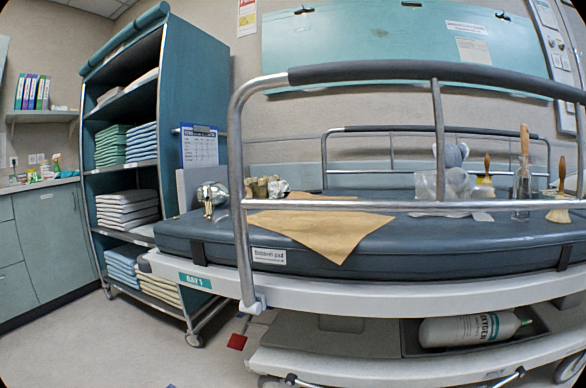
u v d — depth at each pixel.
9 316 0.545
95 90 1.134
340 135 1.136
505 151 0.851
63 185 1.110
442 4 0.790
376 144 1.088
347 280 0.421
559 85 0.164
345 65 0.289
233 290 0.460
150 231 1.081
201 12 1.285
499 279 0.315
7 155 0.873
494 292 0.289
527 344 0.346
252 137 1.294
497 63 0.750
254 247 0.463
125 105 1.046
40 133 1.179
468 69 0.230
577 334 0.236
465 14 0.754
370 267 0.394
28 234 0.817
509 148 0.770
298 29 1.078
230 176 0.374
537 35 0.597
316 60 1.077
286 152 1.241
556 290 0.228
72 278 1.117
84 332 0.853
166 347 0.929
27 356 0.461
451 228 0.396
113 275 1.209
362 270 0.399
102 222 1.165
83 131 1.100
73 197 1.194
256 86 0.340
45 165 1.191
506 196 0.633
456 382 0.382
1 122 0.767
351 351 0.581
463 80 0.243
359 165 1.108
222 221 0.567
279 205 0.357
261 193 0.837
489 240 0.318
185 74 0.888
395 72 0.271
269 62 1.157
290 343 0.643
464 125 0.921
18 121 0.903
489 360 0.373
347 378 0.482
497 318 0.460
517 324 0.421
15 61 0.740
